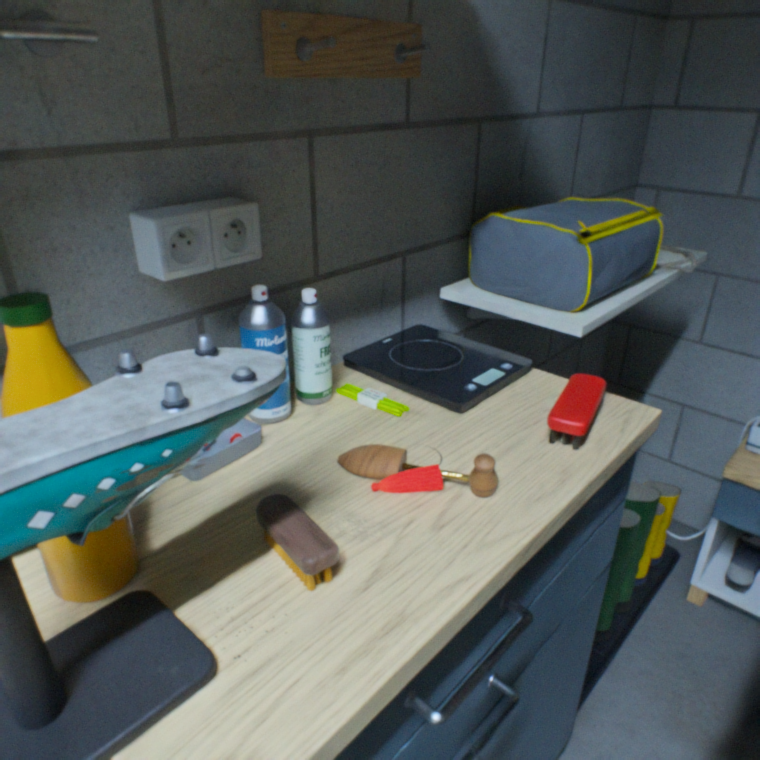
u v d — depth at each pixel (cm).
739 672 146.9
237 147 74.1
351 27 79.2
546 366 162.7
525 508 66.8
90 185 62.9
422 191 102.4
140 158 65.8
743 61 145.2
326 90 81.3
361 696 46.5
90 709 43.8
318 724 44.5
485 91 106.8
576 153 138.5
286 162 80.1
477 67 103.1
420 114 96.3
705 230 162.8
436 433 80.6
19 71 55.3
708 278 166.2
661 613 162.8
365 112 87.6
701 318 170.9
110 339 69.6
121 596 53.4
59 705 43.2
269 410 80.9
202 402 41.0
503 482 71.1
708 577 164.0
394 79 89.8
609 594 147.0
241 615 53.3
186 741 43.2
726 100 150.1
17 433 36.9
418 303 111.4
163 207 69.1
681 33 151.7
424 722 61.9
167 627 50.4
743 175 152.9
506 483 70.9
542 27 113.5
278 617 53.2
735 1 142.5
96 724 42.8
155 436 39.2
